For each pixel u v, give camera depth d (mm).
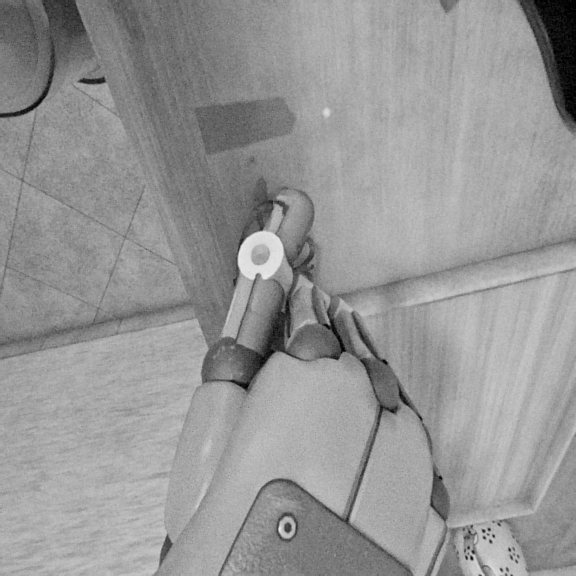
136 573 765
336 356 65
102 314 1390
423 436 66
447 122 197
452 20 171
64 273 1275
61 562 809
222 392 66
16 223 1158
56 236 1194
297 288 91
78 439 1042
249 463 55
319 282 252
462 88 188
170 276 1315
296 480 53
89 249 1229
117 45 167
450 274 248
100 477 942
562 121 201
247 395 66
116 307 1376
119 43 166
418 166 210
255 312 75
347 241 235
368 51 175
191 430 64
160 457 951
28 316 1369
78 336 1379
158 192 208
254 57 173
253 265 78
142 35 165
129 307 1380
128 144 1048
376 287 255
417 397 324
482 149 207
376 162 207
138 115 184
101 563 792
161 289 1344
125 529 835
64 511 893
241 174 205
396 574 56
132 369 1206
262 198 214
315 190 214
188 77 176
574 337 294
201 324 266
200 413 65
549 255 240
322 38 171
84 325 1413
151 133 189
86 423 1078
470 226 235
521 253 247
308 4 163
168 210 214
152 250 1250
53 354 1340
